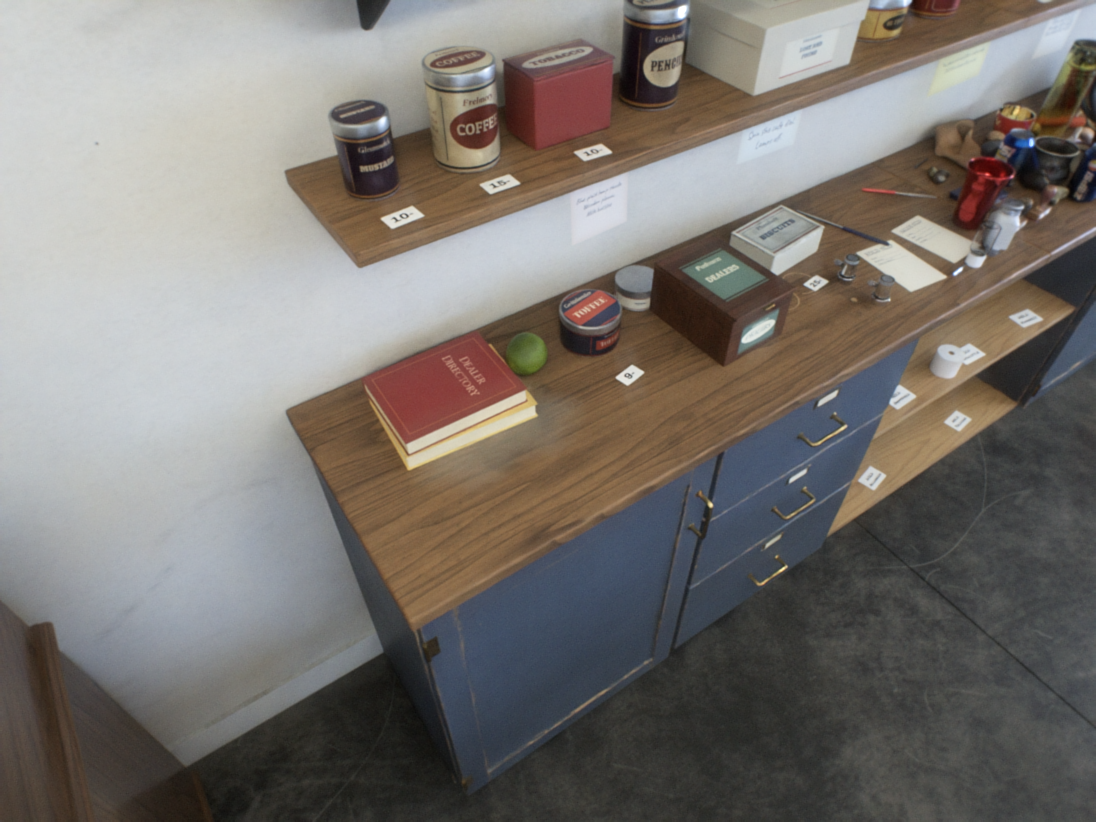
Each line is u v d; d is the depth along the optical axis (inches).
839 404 54.95
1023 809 63.84
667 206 58.12
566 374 50.65
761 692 71.05
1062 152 66.12
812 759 66.79
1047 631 75.21
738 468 51.43
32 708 38.62
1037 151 64.92
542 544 41.20
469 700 49.44
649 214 57.49
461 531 41.80
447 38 39.61
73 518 44.60
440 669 44.20
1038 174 65.66
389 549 41.00
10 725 35.34
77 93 31.75
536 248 52.81
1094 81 74.72
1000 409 90.82
